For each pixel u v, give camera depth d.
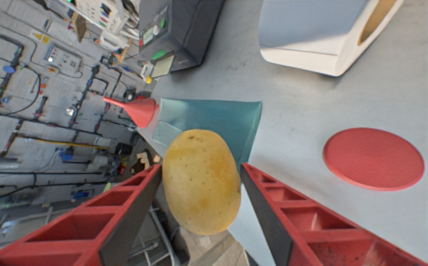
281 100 0.159
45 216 0.970
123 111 2.543
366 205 0.096
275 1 0.102
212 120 0.222
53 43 1.739
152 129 0.370
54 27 1.734
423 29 0.103
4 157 1.639
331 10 0.078
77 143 2.164
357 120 0.112
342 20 0.077
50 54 1.671
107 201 0.062
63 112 1.980
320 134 0.125
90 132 2.212
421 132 0.090
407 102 0.098
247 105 0.180
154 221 1.328
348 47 0.091
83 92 2.020
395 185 0.079
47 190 2.123
